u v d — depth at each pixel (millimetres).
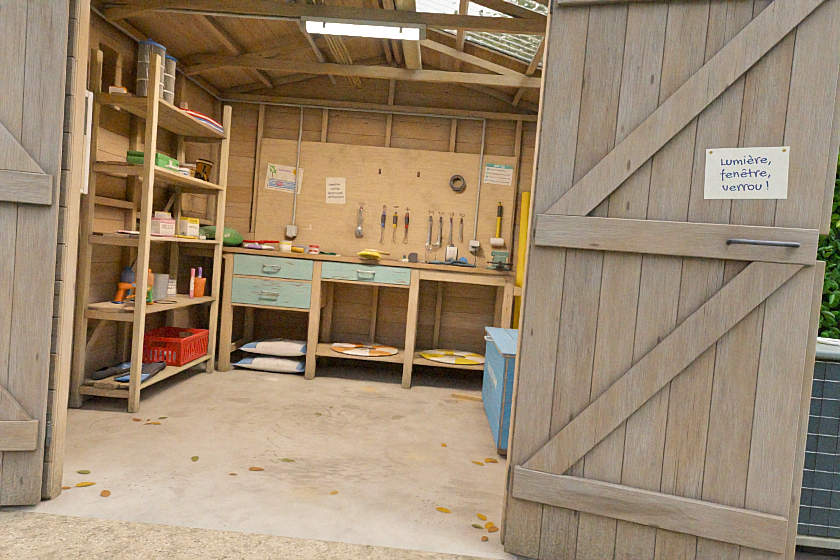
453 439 2704
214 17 3084
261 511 1831
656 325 1544
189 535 1666
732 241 1431
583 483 1586
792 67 1444
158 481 1992
